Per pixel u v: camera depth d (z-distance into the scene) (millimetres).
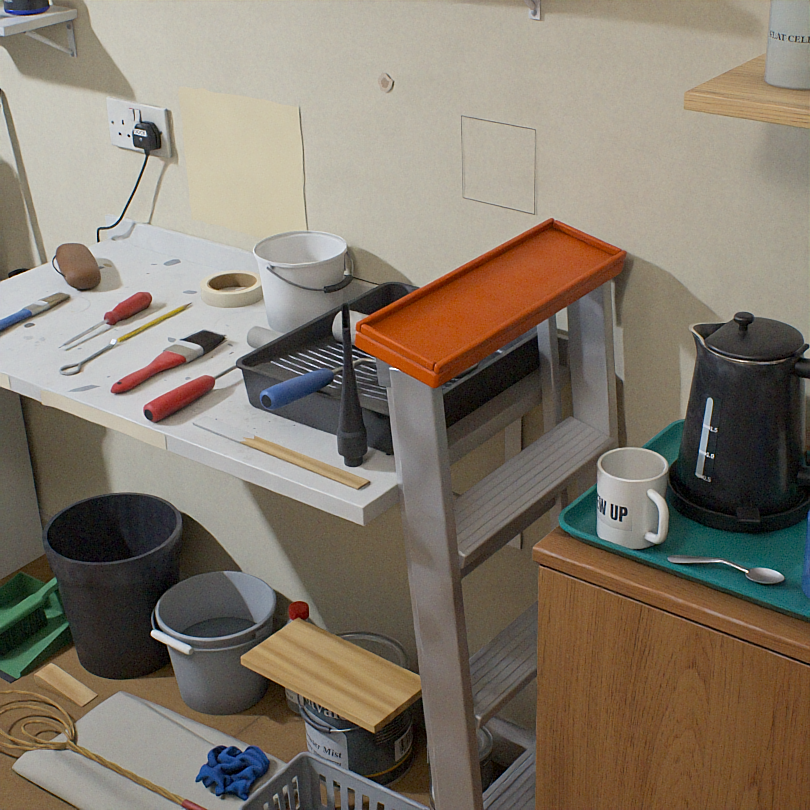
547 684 1832
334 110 2244
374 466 1897
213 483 2791
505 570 2397
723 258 1926
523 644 2045
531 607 2111
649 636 1697
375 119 2201
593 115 1964
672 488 1809
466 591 2473
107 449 2966
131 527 2911
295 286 2220
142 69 2473
